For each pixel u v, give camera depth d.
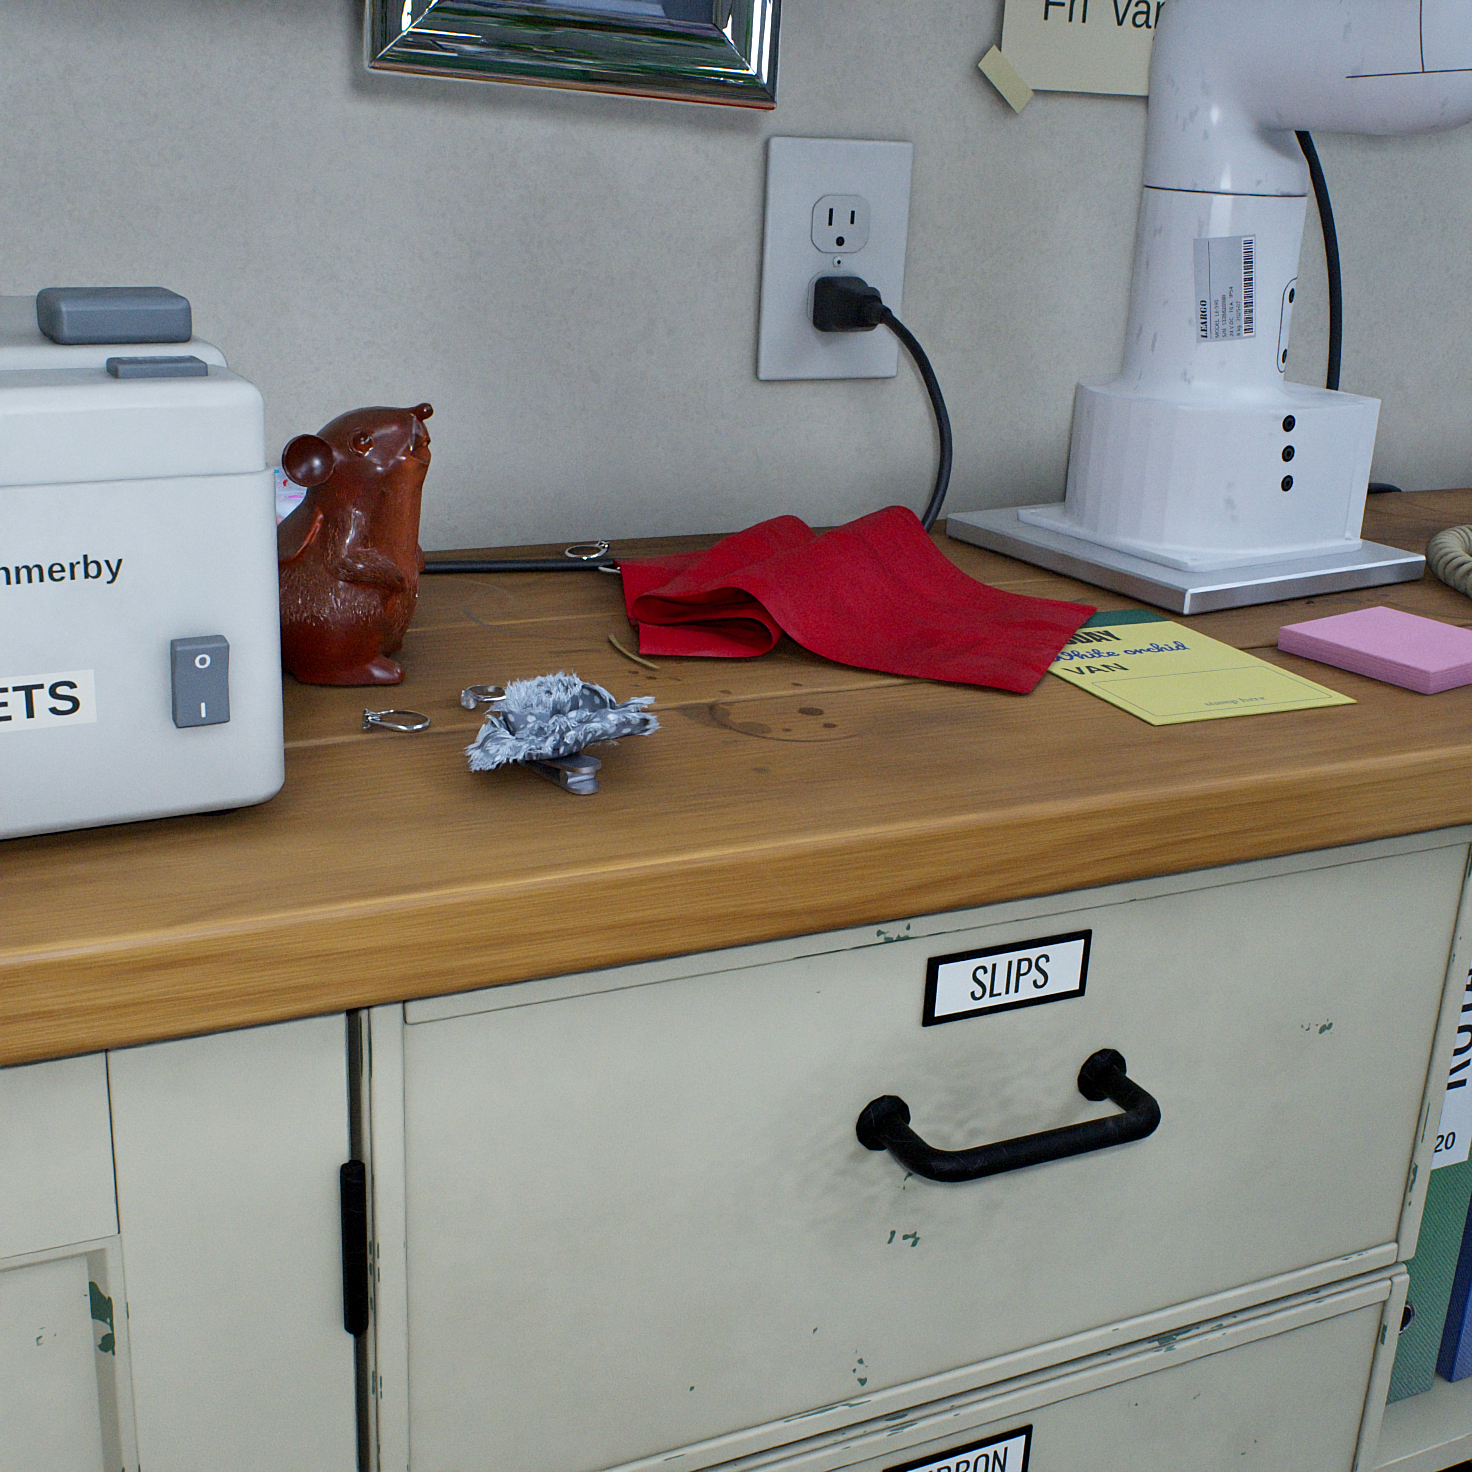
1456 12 0.798
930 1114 0.685
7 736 0.534
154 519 0.536
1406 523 1.104
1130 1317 0.768
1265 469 0.913
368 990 0.541
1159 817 0.655
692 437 0.975
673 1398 0.673
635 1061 0.620
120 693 0.546
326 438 0.698
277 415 0.878
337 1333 0.602
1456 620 0.893
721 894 0.584
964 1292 0.721
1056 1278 0.741
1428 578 0.973
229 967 0.520
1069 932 0.687
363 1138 0.586
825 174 0.956
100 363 0.566
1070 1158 0.723
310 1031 0.565
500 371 0.919
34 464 0.517
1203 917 0.714
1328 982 0.757
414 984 0.547
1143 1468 0.802
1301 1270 0.804
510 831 0.587
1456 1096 0.922
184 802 0.566
